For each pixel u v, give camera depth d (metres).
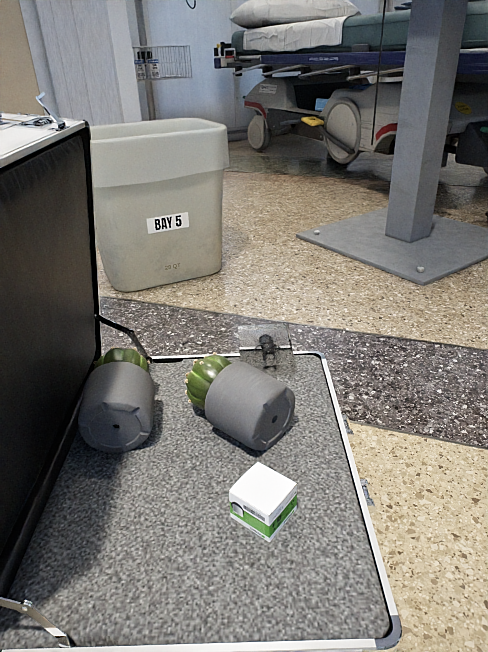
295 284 1.281
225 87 3.237
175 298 1.234
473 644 0.499
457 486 0.678
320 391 0.672
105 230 1.178
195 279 1.334
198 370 0.600
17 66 2.696
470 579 0.559
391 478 0.694
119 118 1.452
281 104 2.609
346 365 0.946
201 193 1.220
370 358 0.964
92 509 0.511
